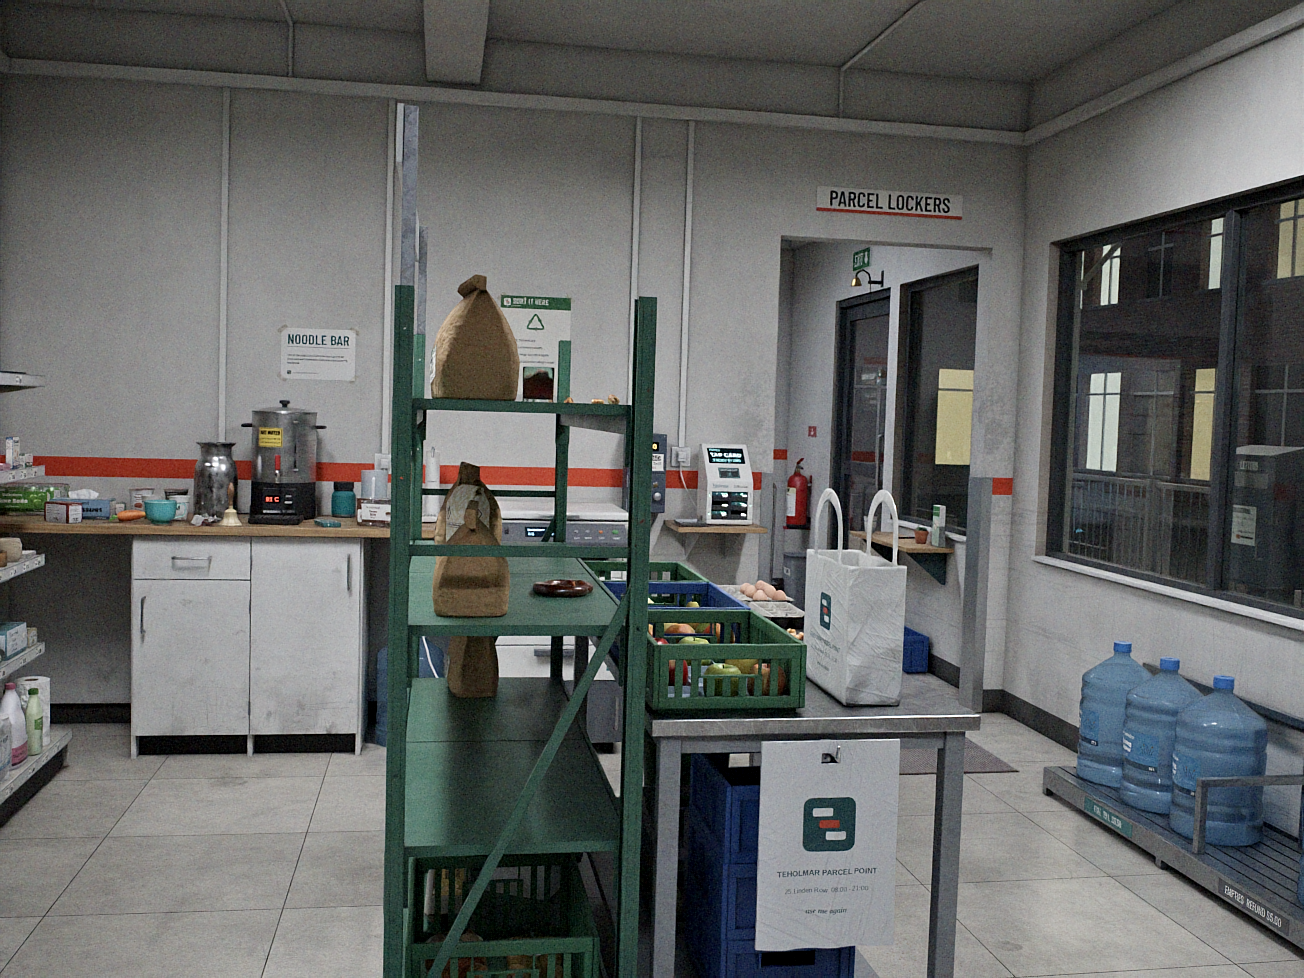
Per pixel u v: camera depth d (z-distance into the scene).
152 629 4.555
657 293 5.363
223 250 5.026
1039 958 3.111
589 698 4.805
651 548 5.428
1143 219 4.720
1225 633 4.130
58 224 4.925
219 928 3.138
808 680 2.585
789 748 2.217
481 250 5.222
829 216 5.476
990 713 5.737
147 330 5.009
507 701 3.316
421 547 2.133
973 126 5.567
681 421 5.400
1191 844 3.711
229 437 5.090
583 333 5.318
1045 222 5.438
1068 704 5.154
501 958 2.629
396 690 2.119
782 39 5.064
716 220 5.389
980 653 5.726
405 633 2.115
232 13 4.927
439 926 2.710
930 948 2.382
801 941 2.236
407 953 2.250
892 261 7.297
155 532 4.507
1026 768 4.836
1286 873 3.477
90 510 4.664
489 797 2.493
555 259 5.278
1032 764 4.895
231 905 3.284
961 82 5.544
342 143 5.096
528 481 5.315
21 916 3.163
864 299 7.831
